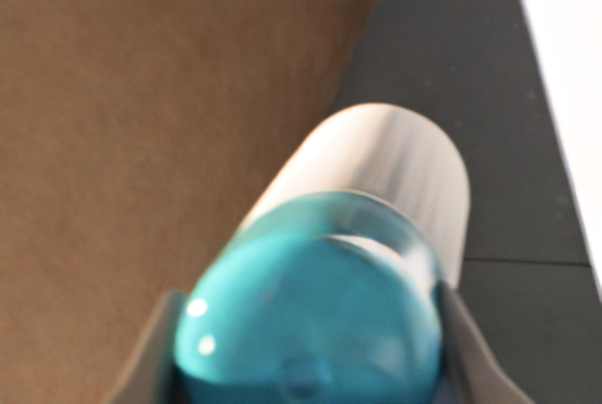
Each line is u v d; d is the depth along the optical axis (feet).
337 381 0.713
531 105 6.021
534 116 6.066
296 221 0.739
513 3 5.620
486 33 5.778
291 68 3.960
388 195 0.829
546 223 6.574
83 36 3.336
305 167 0.894
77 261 3.233
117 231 3.335
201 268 3.638
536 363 7.442
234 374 0.715
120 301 3.341
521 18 5.668
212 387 0.720
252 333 0.708
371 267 0.708
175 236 3.514
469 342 0.744
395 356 0.712
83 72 3.317
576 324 7.097
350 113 1.074
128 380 0.713
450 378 0.732
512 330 7.276
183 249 3.549
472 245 6.837
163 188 3.470
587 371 7.377
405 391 0.719
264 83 3.832
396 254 0.738
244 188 3.799
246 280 0.706
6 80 3.184
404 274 0.721
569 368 7.398
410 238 0.784
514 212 6.574
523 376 7.563
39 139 3.203
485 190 6.510
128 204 3.368
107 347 3.306
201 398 0.725
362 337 0.707
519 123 6.122
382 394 0.717
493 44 5.814
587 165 1.814
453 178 1.018
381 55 6.028
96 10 3.375
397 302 0.709
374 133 0.980
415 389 0.720
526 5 1.641
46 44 3.269
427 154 0.990
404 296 0.712
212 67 3.632
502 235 6.722
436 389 0.733
